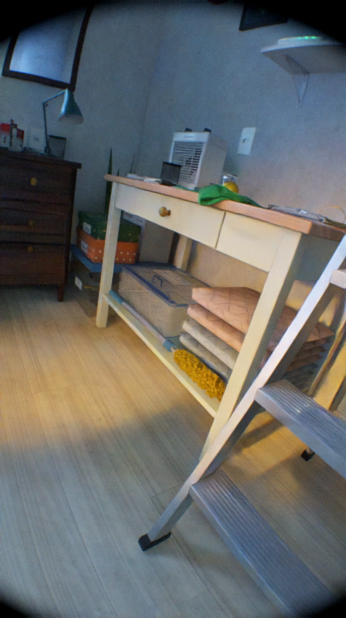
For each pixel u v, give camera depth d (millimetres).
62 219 1412
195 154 1236
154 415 985
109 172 1757
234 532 460
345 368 981
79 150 1793
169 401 1066
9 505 606
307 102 984
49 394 963
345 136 894
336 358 1006
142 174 1997
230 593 533
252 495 774
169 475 784
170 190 814
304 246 560
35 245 1393
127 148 1953
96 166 1902
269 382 507
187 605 500
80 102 1652
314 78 941
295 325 484
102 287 1365
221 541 640
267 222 602
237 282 1365
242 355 681
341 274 431
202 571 569
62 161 1252
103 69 1617
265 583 389
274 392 485
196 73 1453
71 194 1372
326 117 936
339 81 868
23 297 1578
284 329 788
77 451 789
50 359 1137
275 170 1141
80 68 1549
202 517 689
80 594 480
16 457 723
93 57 1551
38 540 555
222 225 714
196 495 520
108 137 1849
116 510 661
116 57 1616
